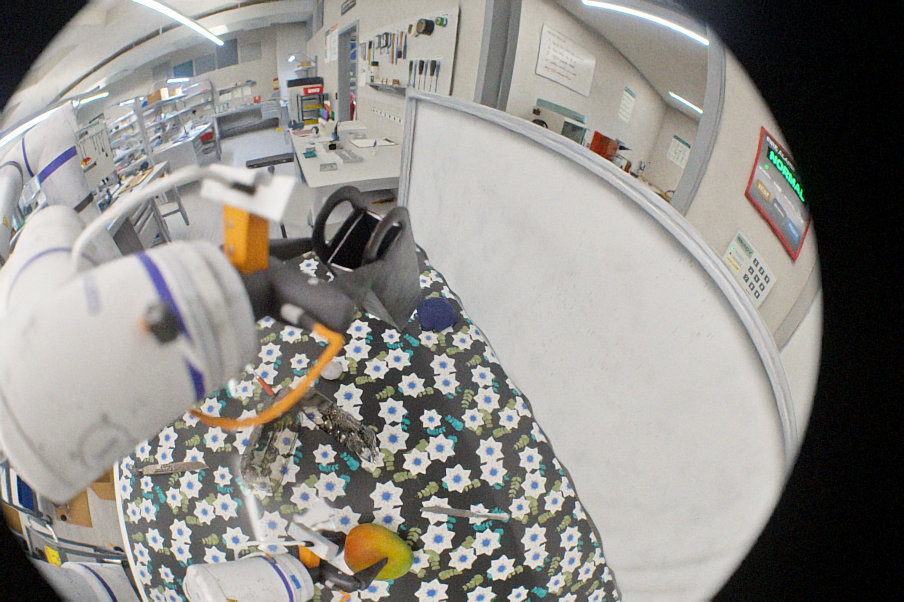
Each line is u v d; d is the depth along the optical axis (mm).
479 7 581
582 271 451
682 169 2519
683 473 221
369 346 833
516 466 598
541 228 536
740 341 140
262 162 762
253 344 153
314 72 4015
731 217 217
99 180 1391
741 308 127
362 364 791
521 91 1924
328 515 514
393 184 1367
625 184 282
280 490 542
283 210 130
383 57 1468
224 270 133
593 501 459
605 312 427
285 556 279
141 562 283
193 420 626
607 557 353
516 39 664
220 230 2551
